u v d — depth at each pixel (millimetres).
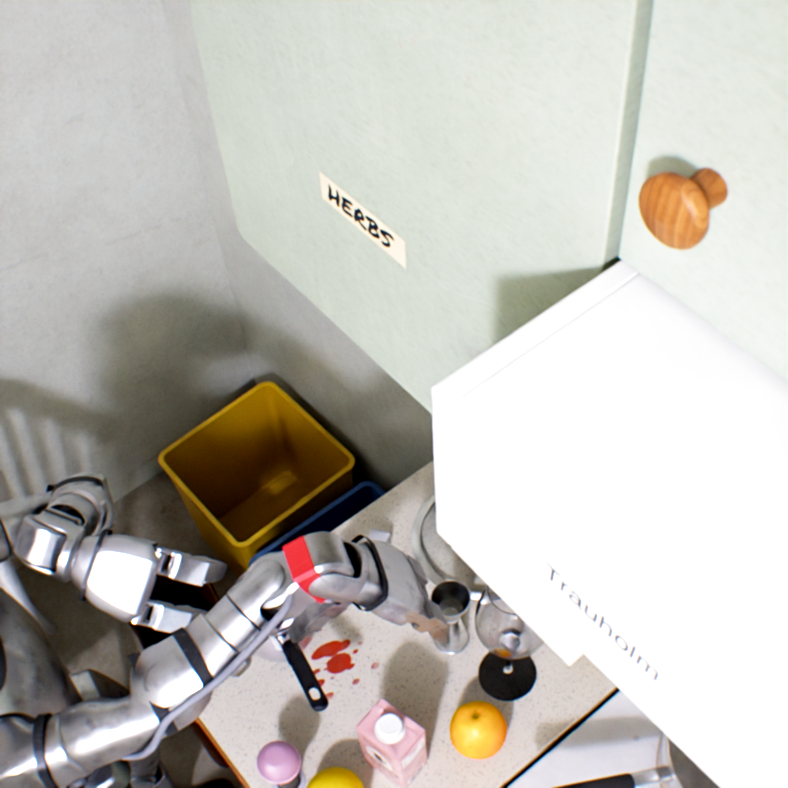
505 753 1083
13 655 958
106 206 1834
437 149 508
